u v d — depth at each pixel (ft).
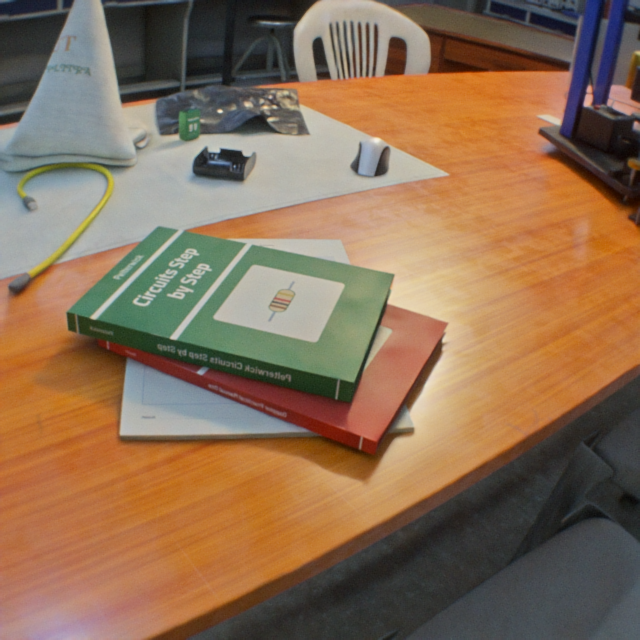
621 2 3.445
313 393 1.668
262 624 3.820
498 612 2.429
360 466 1.553
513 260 2.514
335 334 1.784
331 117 3.793
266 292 1.923
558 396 1.842
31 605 1.121
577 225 2.883
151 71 13.131
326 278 2.021
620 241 2.802
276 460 1.542
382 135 3.604
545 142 3.911
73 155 2.805
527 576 2.588
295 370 1.647
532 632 2.364
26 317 1.894
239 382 1.675
